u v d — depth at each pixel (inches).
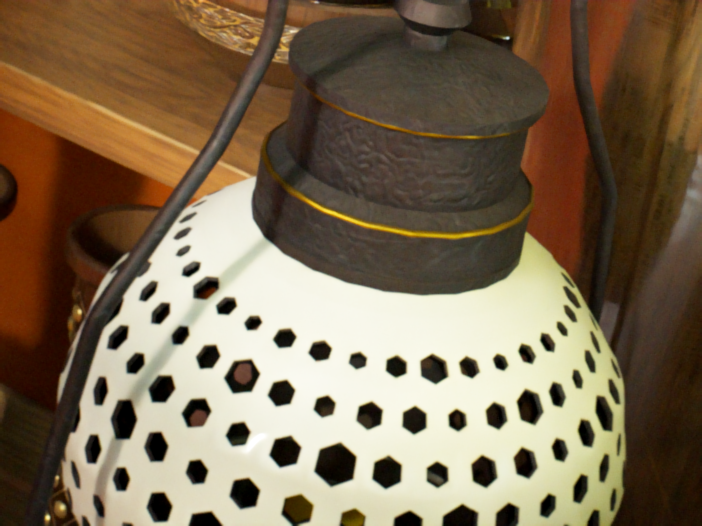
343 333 17.74
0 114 67.57
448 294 18.27
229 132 17.18
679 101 22.38
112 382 18.21
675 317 23.46
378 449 17.36
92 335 16.98
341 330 17.75
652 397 23.95
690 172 22.67
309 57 18.33
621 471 19.59
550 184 23.75
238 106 17.16
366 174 17.95
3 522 57.18
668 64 22.27
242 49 33.08
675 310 23.42
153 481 17.66
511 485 17.78
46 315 68.47
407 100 17.78
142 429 17.79
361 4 33.23
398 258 17.97
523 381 18.19
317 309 17.87
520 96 18.46
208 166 17.16
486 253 18.37
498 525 21.56
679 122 22.47
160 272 18.78
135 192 65.42
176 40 36.02
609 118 22.88
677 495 24.64
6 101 33.46
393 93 17.82
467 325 18.14
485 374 17.97
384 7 32.94
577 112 23.19
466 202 18.21
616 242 23.31
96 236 46.77
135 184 65.35
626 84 22.62
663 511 24.72
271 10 17.04
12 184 47.24
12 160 67.74
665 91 22.40
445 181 18.00
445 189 18.04
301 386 17.49
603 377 19.37
